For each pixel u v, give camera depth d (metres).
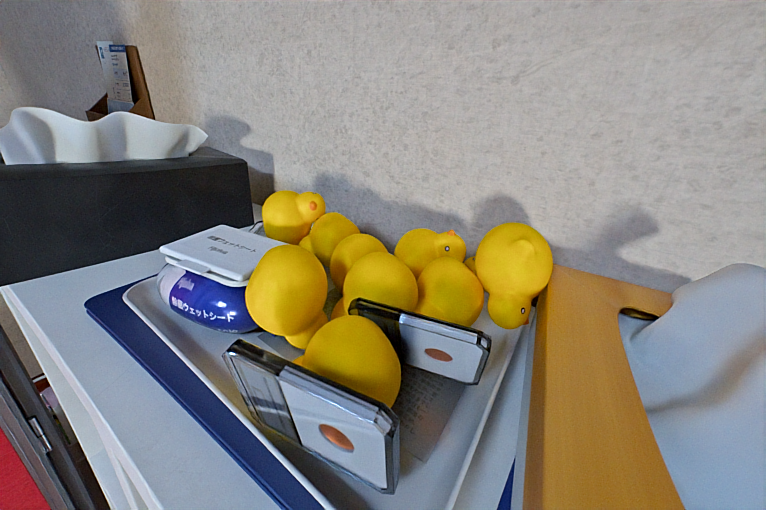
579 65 0.248
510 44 0.270
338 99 0.393
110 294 0.268
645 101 0.233
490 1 0.269
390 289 0.197
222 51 0.494
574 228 0.284
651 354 0.173
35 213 0.285
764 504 0.106
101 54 0.717
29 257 0.291
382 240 0.420
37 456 0.484
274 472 0.150
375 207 0.410
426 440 0.166
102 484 0.508
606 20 0.232
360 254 0.252
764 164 0.212
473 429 0.168
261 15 0.424
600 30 0.235
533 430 0.138
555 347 0.156
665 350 0.167
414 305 0.212
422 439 0.167
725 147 0.218
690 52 0.214
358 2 0.338
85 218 0.310
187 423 0.178
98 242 0.322
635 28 0.225
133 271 0.319
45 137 0.316
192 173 0.370
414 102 0.336
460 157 0.325
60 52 0.885
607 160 0.255
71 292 0.282
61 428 0.709
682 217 0.240
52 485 0.510
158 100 0.662
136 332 0.229
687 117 0.224
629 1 0.223
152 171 0.340
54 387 0.464
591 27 0.237
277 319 0.183
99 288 0.289
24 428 0.484
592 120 0.253
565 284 0.216
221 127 0.559
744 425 0.113
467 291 0.218
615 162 0.253
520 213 0.307
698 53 0.213
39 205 0.286
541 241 0.209
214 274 0.218
